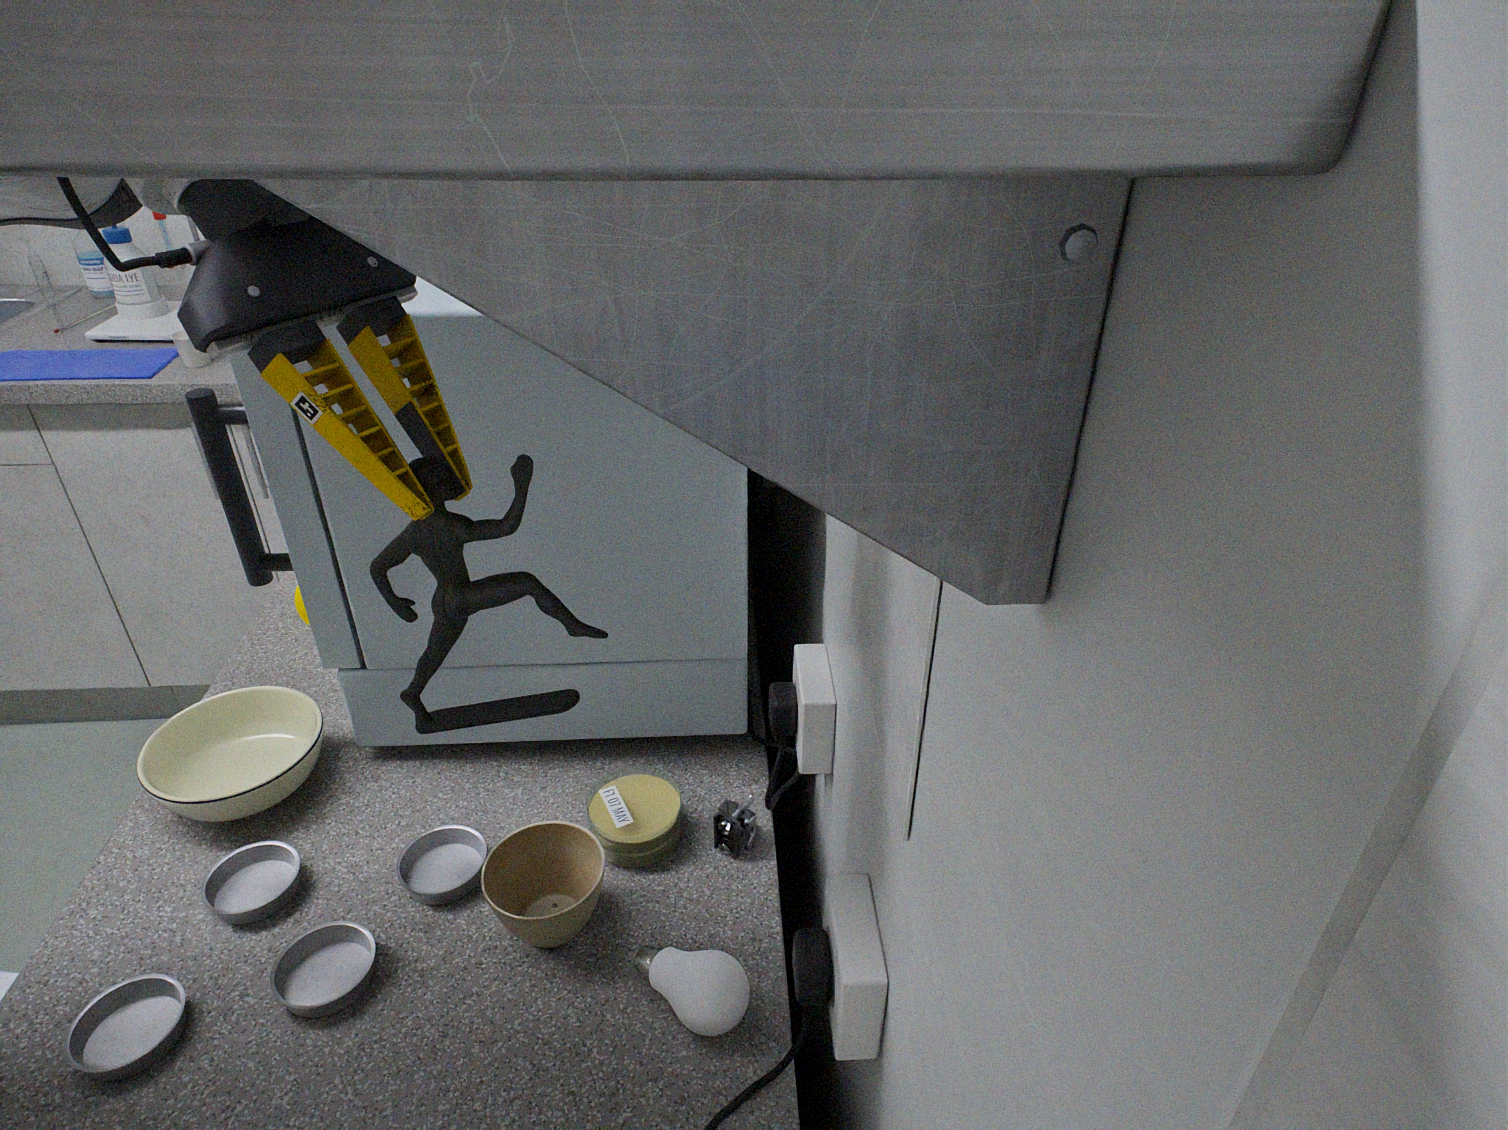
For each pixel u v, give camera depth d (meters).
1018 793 0.335
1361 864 0.161
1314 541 0.169
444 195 0.226
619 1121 0.695
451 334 0.763
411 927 0.830
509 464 0.826
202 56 0.140
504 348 0.771
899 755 0.528
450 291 0.238
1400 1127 0.152
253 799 0.891
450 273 0.235
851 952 0.615
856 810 0.722
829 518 0.842
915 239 0.237
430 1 0.138
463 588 0.573
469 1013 0.764
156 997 0.774
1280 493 0.178
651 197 0.228
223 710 0.995
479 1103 0.706
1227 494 0.196
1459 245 0.136
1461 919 0.139
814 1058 1.098
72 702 2.350
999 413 0.263
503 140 0.148
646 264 0.236
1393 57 0.148
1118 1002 0.256
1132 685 0.242
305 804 0.946
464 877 0.871
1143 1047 0.242
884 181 0.229
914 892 0.517
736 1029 0.754
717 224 0.232
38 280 2.367
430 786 0.967
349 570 0.874
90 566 2.078
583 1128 0.691
